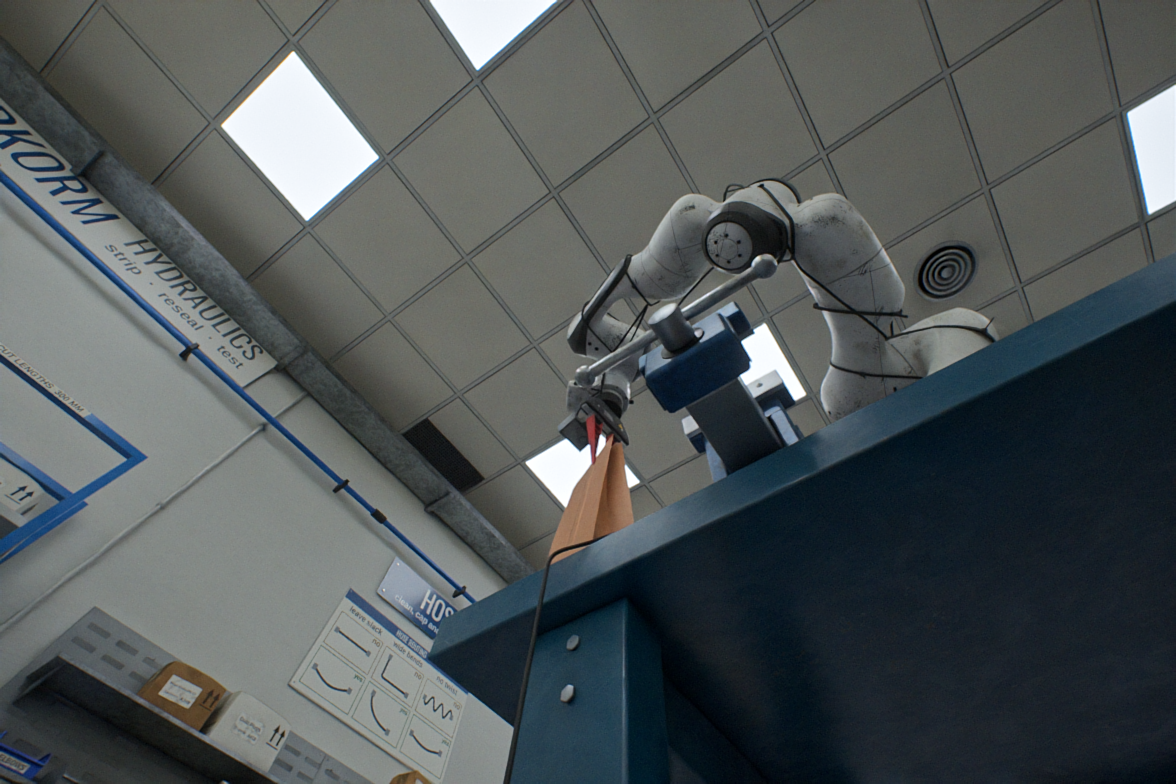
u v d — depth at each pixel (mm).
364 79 2314
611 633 421
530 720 399
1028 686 490
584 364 2925
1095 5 2120
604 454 789
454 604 2942
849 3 2138
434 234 2617
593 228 2581
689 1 2151
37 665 1454
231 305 2590
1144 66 2208
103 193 2359
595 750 345
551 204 2535
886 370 713
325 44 2257
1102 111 2288
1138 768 546
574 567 472
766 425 460
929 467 380
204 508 2062
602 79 2287
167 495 1972
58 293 2011
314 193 2539
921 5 2137
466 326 2841
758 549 421
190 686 1588
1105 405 353
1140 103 2265
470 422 3123
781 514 404
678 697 494
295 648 2083
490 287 2739
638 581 442
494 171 2474
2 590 1481
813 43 2205
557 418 3092
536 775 357
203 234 2652
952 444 370
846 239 668
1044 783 564
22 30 2266
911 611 449
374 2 2183
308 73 2305
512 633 477
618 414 982
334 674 2156
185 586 1869
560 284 2717
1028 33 2167
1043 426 361
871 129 2347
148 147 2468
